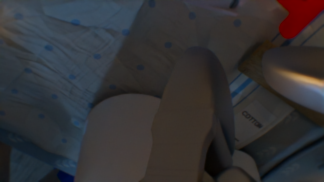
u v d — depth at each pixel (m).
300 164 0.349
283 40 0.234
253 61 0.237
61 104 0.275
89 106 0.277
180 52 0.240
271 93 0.271
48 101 0.272
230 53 0.241
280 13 0.218
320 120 0.291
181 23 0.224
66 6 0.208
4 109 0.276
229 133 0.069
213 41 0.231
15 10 0.209
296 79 0.103
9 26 0.220
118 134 0.221
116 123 0.230
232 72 0.254
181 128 0.062
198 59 0.079
